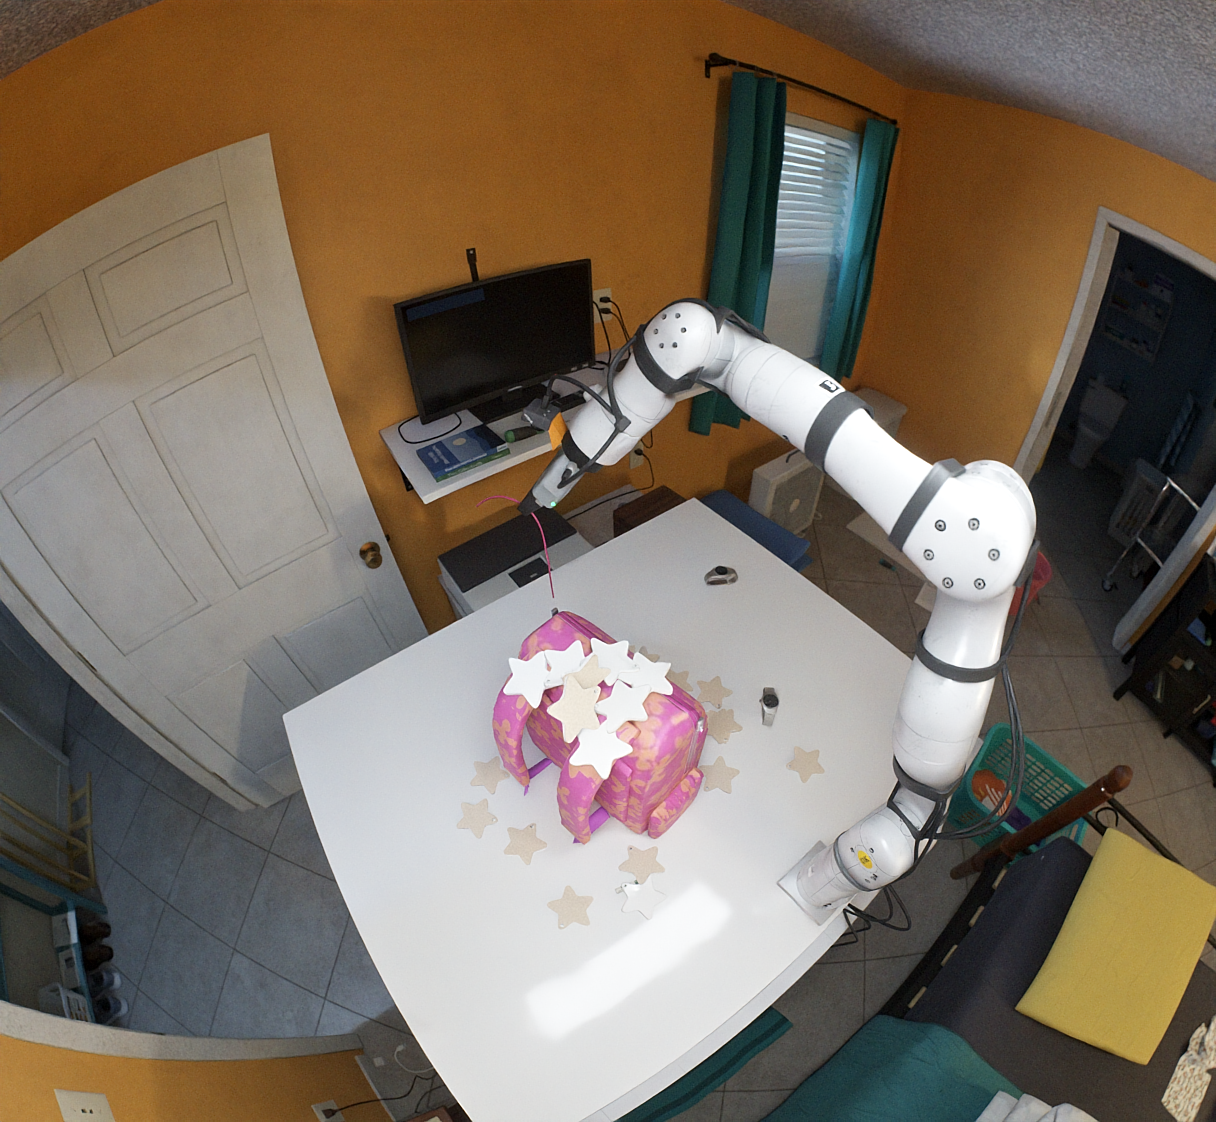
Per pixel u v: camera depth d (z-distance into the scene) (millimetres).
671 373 453
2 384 452
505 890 728
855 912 652
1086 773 1513
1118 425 3185
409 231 1026
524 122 996
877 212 1834
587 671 600
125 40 278
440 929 669
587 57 941
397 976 597
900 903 508
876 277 2377
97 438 690
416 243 1057
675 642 1113
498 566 1500
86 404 634
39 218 391
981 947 795
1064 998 513
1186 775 1318
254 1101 447
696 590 1225
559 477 569
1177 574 1525
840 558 2587
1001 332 1984
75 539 731
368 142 818
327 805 819
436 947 644
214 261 693
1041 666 1969
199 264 674
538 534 1601
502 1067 499
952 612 381
